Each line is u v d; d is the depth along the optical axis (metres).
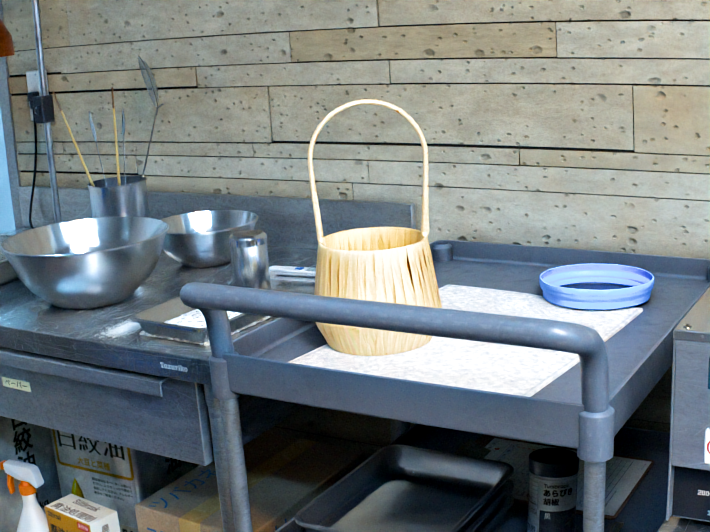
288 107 2.080
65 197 2.431
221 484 1.587
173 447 1.617
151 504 1.890
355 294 1.409
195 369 1.510
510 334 1.088
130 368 1.579
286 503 1.872
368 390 1.288
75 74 2.345
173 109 2.224
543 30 1.775
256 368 1.370
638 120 1.731
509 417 1.198
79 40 2.313
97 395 1.676
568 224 1.844
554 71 1.786
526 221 1.884
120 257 1.713
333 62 2.000
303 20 2.006
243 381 1.387
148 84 2.175
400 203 1.988
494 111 1.862
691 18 1.642
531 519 1.544
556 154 1.822
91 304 1.765
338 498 1.576
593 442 1.145
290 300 1.226
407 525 1.526
